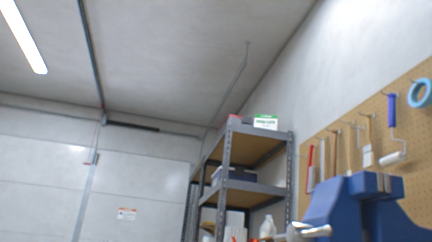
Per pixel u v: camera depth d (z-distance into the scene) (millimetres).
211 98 4133
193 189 4646
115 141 4650
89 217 4243
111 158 4520
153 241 4297
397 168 1366
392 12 1623
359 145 1639
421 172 1247
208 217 4566
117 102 4520
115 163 4509
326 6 2345
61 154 4416
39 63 3641
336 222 445
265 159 2948
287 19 2731
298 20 2730
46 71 3838
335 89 2017
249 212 3139
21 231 4062
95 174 4416
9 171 4238
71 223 4185
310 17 2588
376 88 1634
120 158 4543
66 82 4140
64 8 2895
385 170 1432
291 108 2641
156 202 4449
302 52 2620
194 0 2642
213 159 3230
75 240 4134
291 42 2901
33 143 4396
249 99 3970
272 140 2613
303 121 2381
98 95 4382
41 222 4129
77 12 2923
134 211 4362
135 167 4542
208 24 2882
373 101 1592
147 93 4186
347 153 1657
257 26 2843
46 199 4216
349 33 1974
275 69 3203
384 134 1477
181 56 3365
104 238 4202
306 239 455
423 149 1256
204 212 4576
